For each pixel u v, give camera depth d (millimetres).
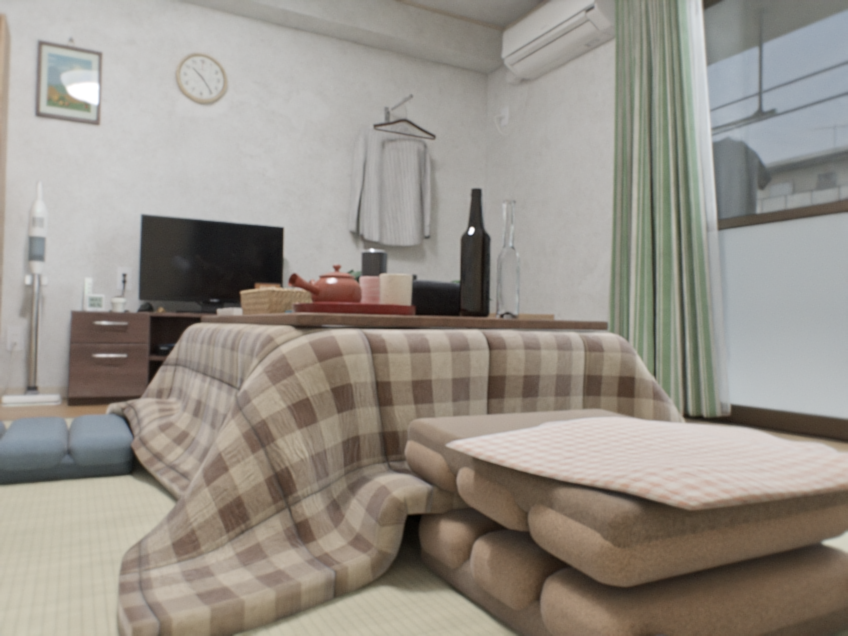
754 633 758
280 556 963
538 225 3967
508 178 4259
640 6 3077
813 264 2545
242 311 1786
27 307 3219
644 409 1439
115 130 3413
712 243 2852
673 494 686
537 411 1354
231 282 3449
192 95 3557
